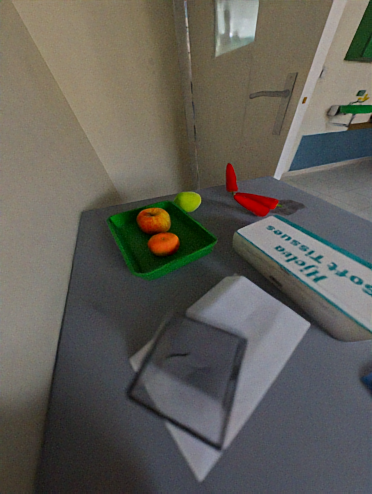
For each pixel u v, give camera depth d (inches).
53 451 6.25
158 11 34.43
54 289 10.50
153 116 47.29
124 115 44.65
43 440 6.47
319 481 5.68
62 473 5.88
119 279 12.14
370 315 7.66
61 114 29.04
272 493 5.52
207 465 5.88
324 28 16.06
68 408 7.11
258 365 7.49
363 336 7.45
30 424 6.41
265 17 20.82
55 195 15.47
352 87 65.20
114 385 7.66
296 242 11.53
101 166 47.62
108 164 51.92
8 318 7.20
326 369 7.99
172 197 21.97
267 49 22.03
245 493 5.53
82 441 6.42
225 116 36.03
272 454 6.12
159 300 10.84
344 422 6.69
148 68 39.92
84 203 21.99
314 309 9.25
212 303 9.36
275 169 28.09
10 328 7.12
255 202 16.30
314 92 60.65
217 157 46.30
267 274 11.58
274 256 10.57
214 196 22.01
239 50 26.35
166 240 13.00
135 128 47.74
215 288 10.18
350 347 8.67
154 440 6.41
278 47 20.63
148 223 14.25
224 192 22.88
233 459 6.05
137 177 58.53
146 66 39.55
